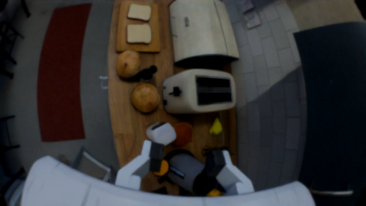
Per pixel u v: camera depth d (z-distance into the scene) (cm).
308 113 20.7
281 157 51.8
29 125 77.6
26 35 65.4
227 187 9.1
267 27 51.2
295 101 45.8
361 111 6.9
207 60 62.9
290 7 36.4
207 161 10.9
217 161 9.6
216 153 10.4
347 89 10.8
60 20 93.9
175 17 61.6
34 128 81.7
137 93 50.0
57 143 97.5
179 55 62.3
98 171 118.7
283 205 5.3
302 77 41.3
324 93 16.6
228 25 61.6
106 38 128.9
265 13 49.4
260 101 62.9
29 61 76.0
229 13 69.4
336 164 12.0
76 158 76.4
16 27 46.4
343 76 11.4
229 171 9.0
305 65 20.1
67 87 107.2
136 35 53.7
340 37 9.4
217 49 57.2
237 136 77.7
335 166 12.1
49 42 90.2
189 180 45.2
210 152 10.8
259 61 60.2
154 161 9.0
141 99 50.0
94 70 123.4
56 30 93.3
